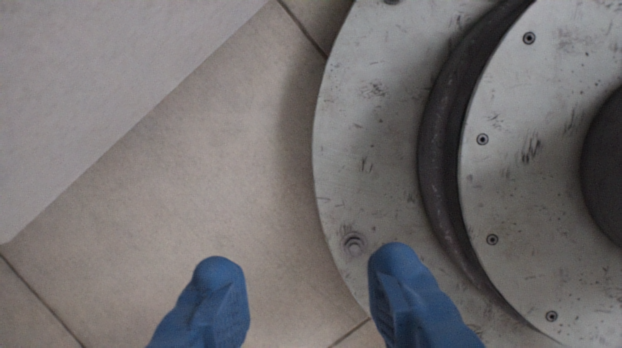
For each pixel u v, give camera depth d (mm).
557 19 262
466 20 354
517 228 281
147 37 214
